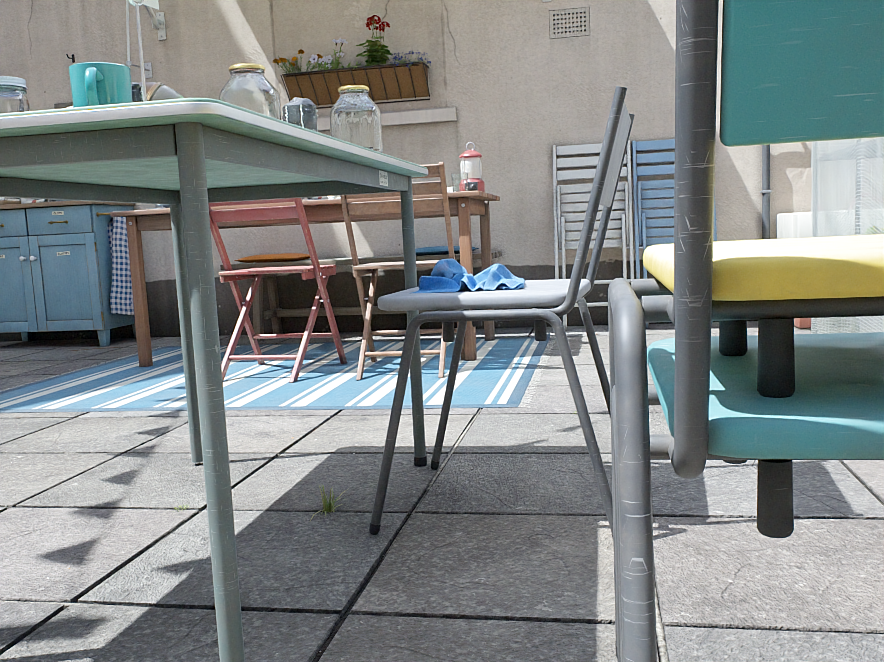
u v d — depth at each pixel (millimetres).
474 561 1491
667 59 4675
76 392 3446
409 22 4906
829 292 483
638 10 4671
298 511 1825
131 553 1613
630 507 511
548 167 4865
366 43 4966
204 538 1676
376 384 3291
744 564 1422
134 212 3947
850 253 482
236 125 1008
